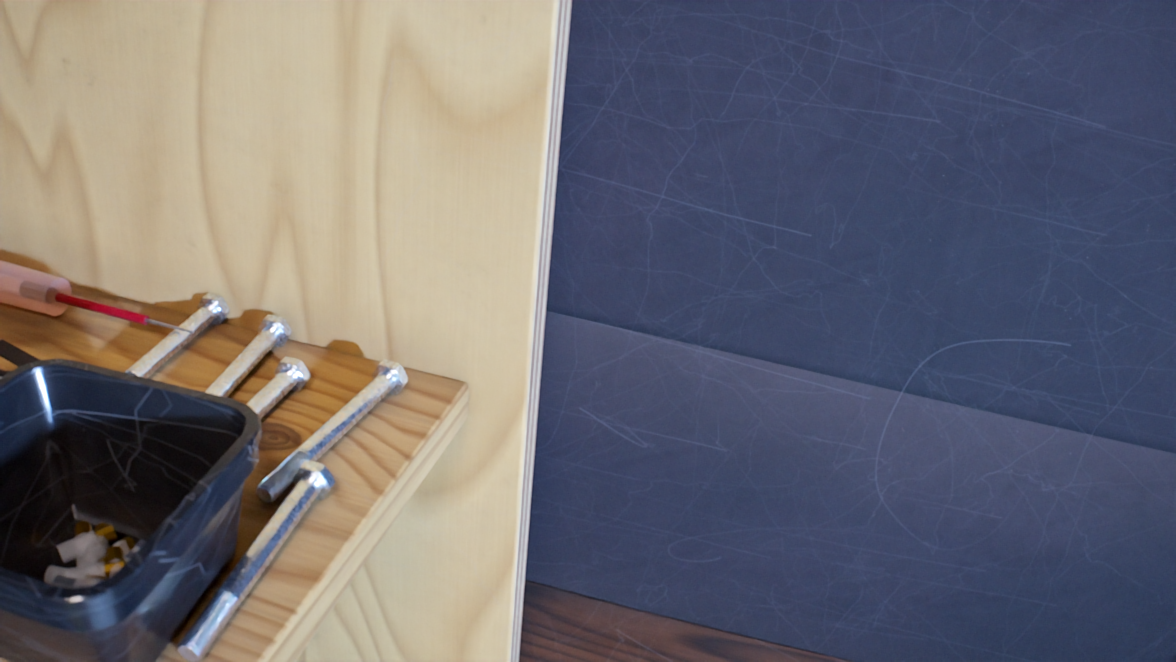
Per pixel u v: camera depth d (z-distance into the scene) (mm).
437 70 355
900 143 428
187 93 389
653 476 545
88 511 312
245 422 283
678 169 462
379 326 414
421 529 461
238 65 376
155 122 399
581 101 460
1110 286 429
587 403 535
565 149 473
